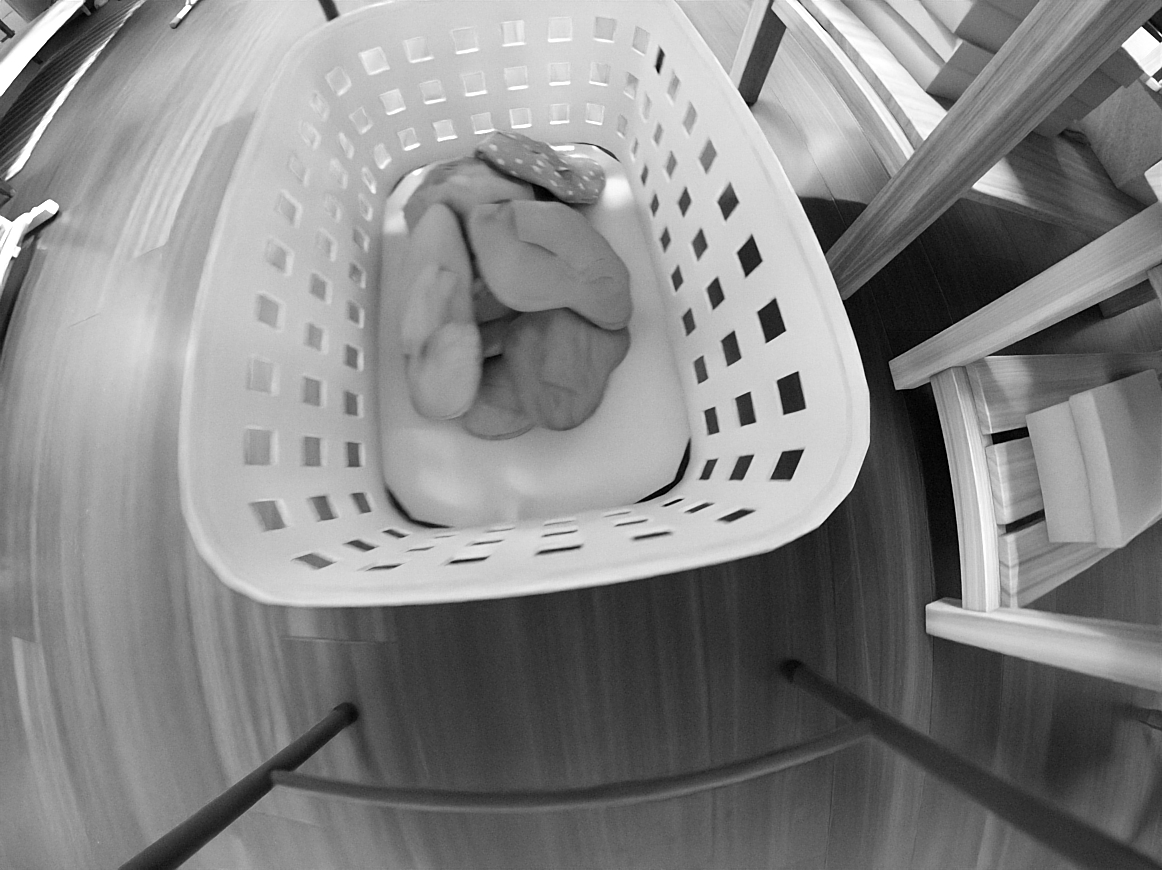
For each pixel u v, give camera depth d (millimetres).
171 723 363
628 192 514
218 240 227
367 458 414
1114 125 265
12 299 508
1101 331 515
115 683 367
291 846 336
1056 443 304
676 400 458
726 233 317
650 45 351
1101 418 245
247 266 256
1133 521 223
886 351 482
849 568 427
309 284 339
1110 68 168
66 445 440
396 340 469
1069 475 288
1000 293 514
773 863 345
